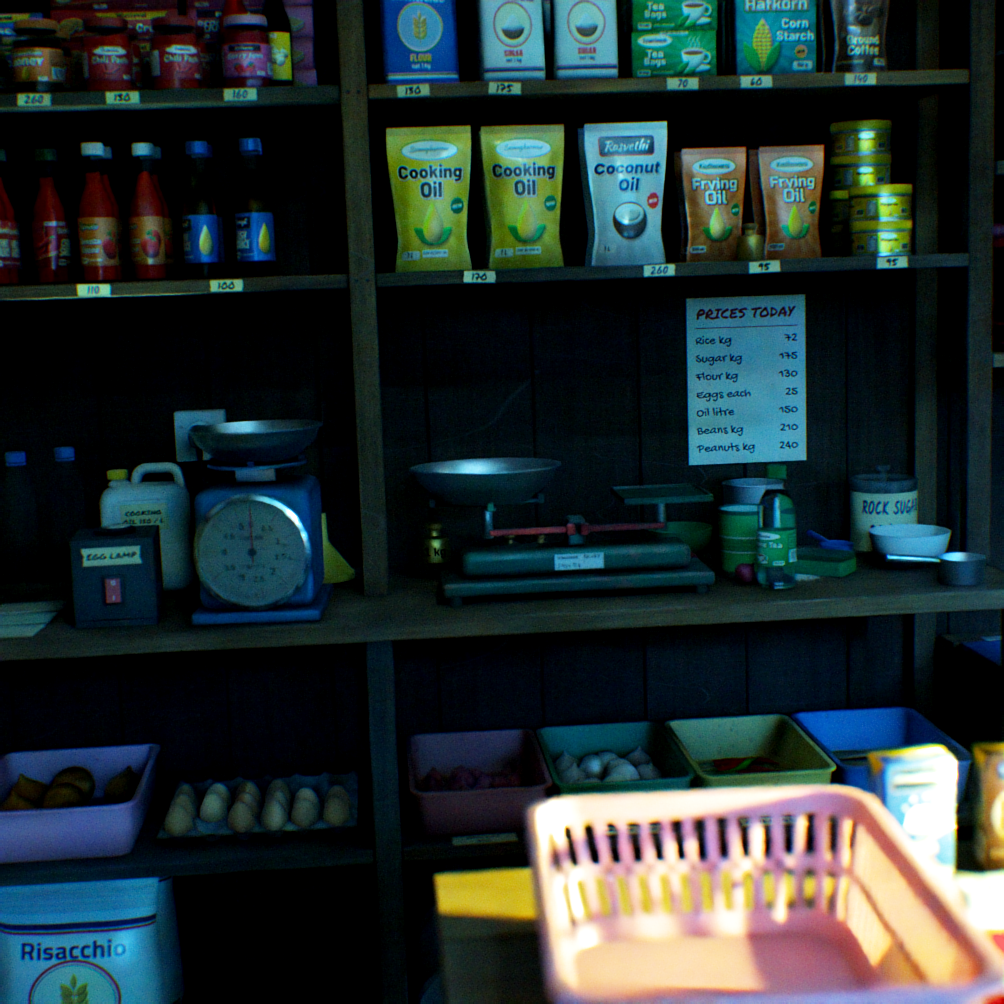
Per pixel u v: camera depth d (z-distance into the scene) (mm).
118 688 2711
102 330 2622
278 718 2738
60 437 2641
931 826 1287
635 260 2452
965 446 2494
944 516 2786
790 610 2302
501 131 2428
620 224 2439
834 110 2670
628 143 2446
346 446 2682
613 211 2442
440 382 2679
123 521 2495
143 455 2656
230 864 2298
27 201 2585
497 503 2337
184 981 2740
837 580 2437
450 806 2345
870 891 1122
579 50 2372
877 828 1126
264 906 2783
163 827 2377
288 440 2264
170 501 2502
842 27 2421
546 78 2526
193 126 2593
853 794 1181
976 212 2437
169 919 2558
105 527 2337
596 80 2362
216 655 2713
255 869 2302
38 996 2342
